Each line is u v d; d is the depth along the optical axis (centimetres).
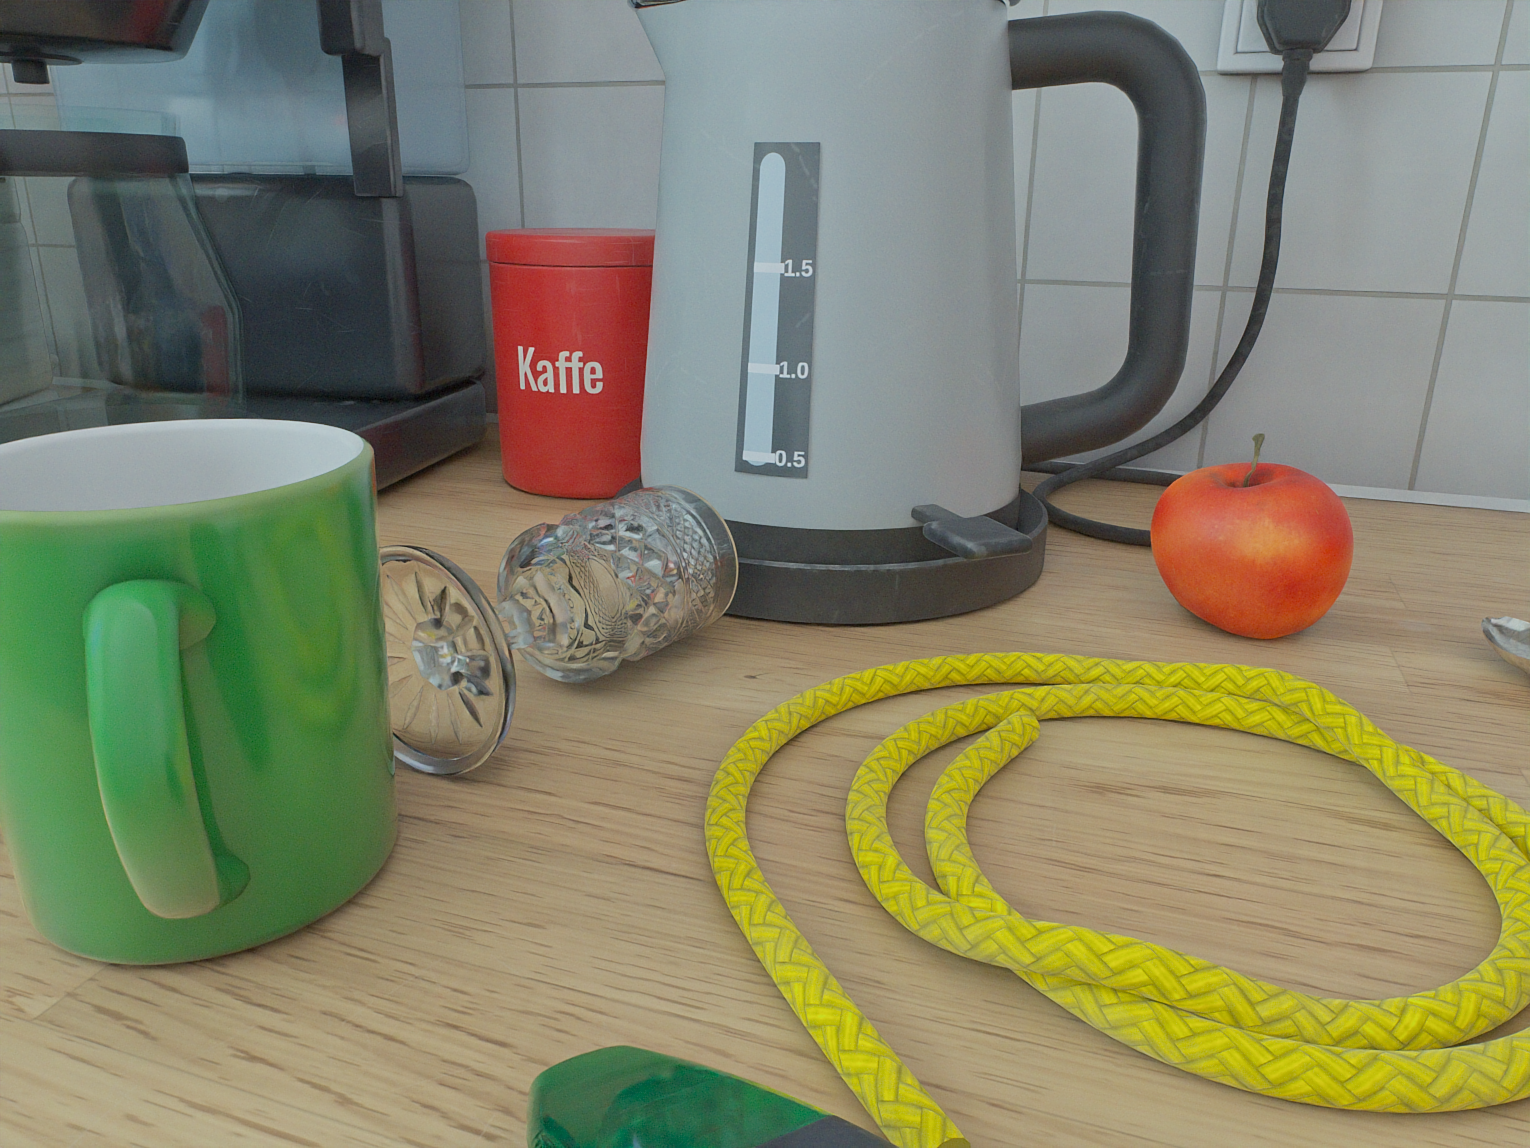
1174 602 42.7
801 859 26.1
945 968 22.6
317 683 21.9
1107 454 61.2
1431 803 27.4
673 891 24.9
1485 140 51.4
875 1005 21.5
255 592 20.4
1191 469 60.0
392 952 22.8
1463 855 26.6
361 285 55.6
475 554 47.2
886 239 37.7
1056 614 41.3
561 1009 21.3
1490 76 50.7
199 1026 20.8
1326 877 25.7
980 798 28.8
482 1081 19.6
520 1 64.3
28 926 23.5
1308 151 53.9
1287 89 50.5
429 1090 19.4
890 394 38.9
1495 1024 20.6
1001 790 29.2
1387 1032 19.8
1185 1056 19.6
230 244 56.3
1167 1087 19.6
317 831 22.7
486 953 22.8
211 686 20.4
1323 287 55.4
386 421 54.4
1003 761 29.7
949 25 37.0
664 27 40.8
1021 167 58.2
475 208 61.7
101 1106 19.0
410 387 57.2
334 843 23.2
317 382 57.9
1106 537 49.9
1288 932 23.8
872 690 33.6
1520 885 23.9
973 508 41.5
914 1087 18.3
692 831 27.2
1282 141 51.2
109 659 17.4
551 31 64.2
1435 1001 20.4
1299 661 37.5
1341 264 54.8
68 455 24.5
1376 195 53.5
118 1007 21.2
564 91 65.0
